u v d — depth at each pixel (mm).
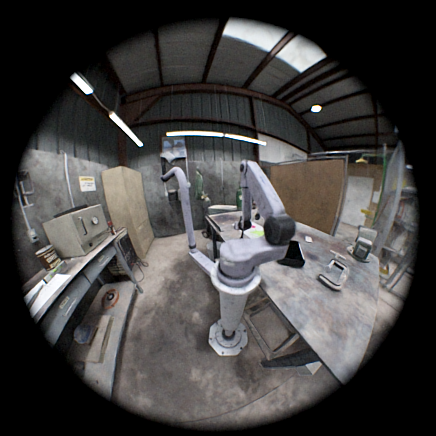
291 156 3327
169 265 1663
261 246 265
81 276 330
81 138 580
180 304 996
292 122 2835
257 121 2524
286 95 1965
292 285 311
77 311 352
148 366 333
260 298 813
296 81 1101
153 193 2291
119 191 1290
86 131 619
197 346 574
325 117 2042
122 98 1081
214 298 1081
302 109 2340
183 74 1180
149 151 2078
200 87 1601
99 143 996
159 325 724
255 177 321
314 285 277
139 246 1701
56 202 366
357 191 1936
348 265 285
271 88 1776
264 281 360
